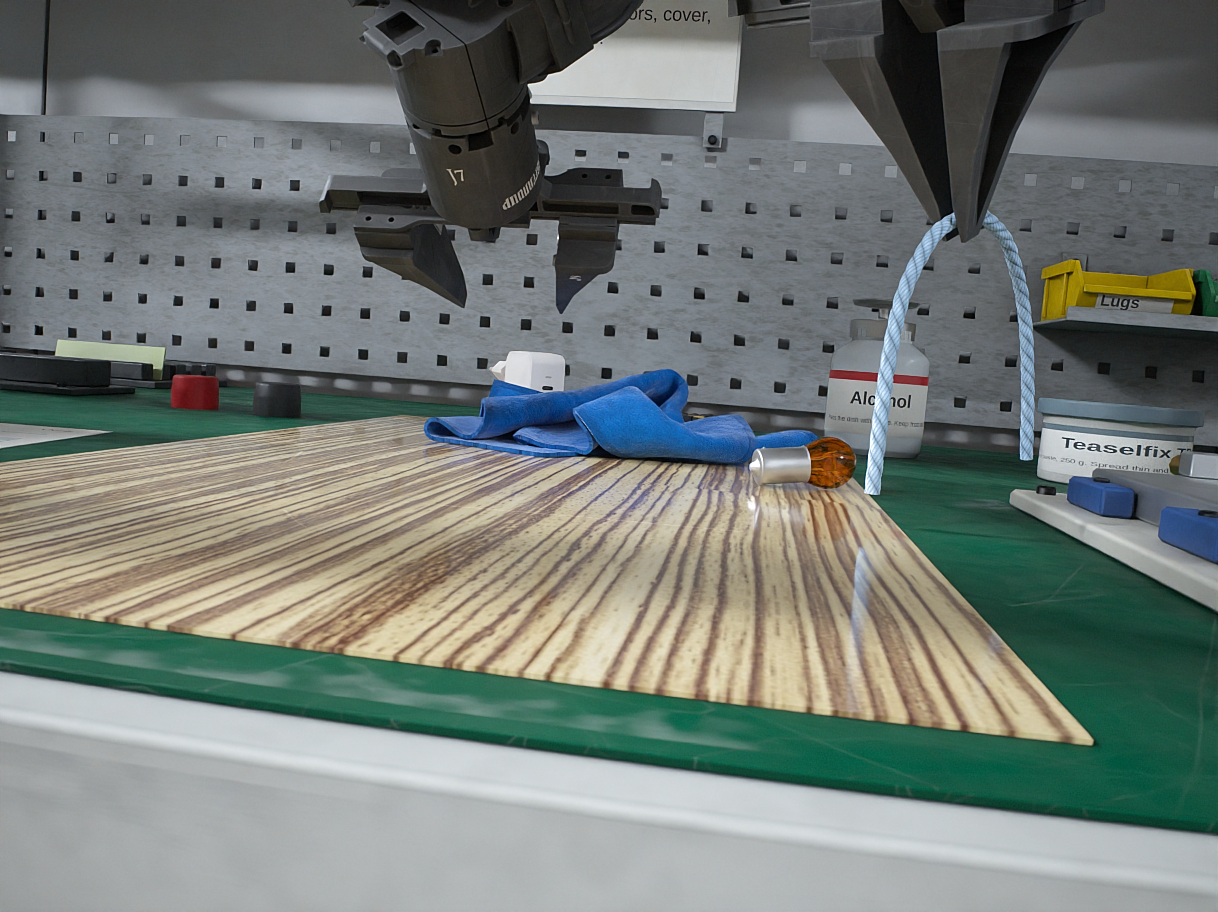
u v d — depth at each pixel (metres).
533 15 0.389
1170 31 0.817
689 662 0.159
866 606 0.209
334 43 0.929
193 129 0.909
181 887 0.122
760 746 0.128
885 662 0.167
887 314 0.675
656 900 0.112
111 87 0.967
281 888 0.120
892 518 0.357
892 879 0.108
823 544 0.283
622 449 0.480
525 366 0.630
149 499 0.270
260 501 0.282
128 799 0.122
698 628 0.181
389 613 0.174
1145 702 0.158
